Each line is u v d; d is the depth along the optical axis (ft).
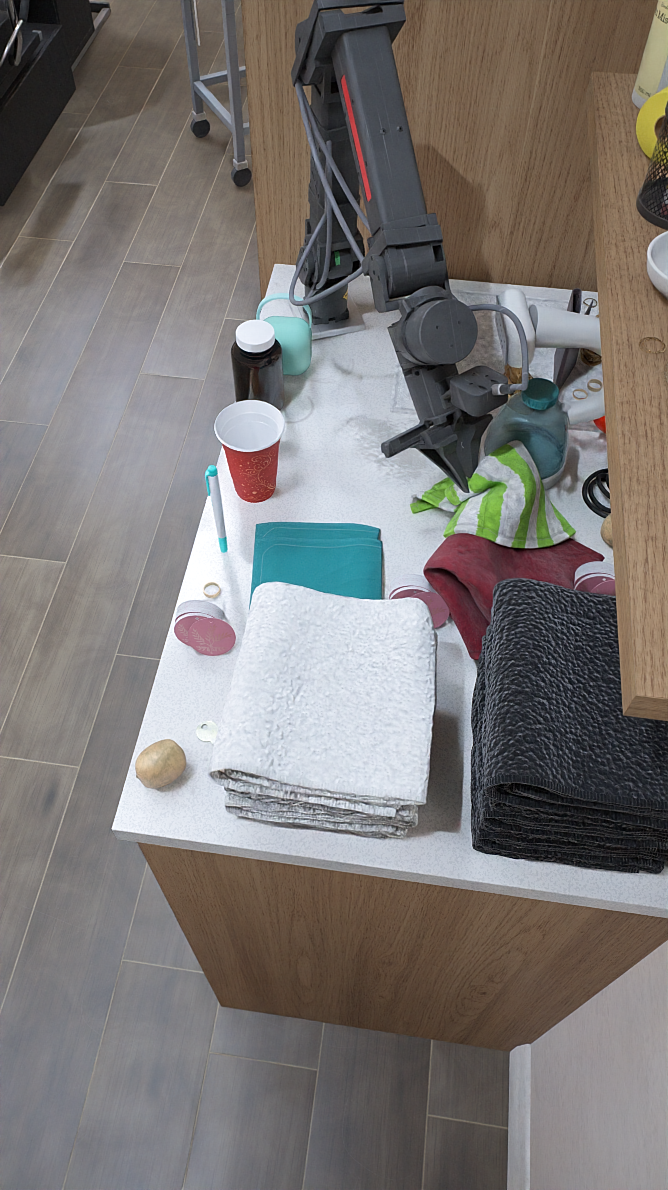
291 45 3.636
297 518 3.464
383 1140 4.767
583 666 2.453
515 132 3.794
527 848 2.607
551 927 2.924
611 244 2.747
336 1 2.803
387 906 2.996
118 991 5.195
